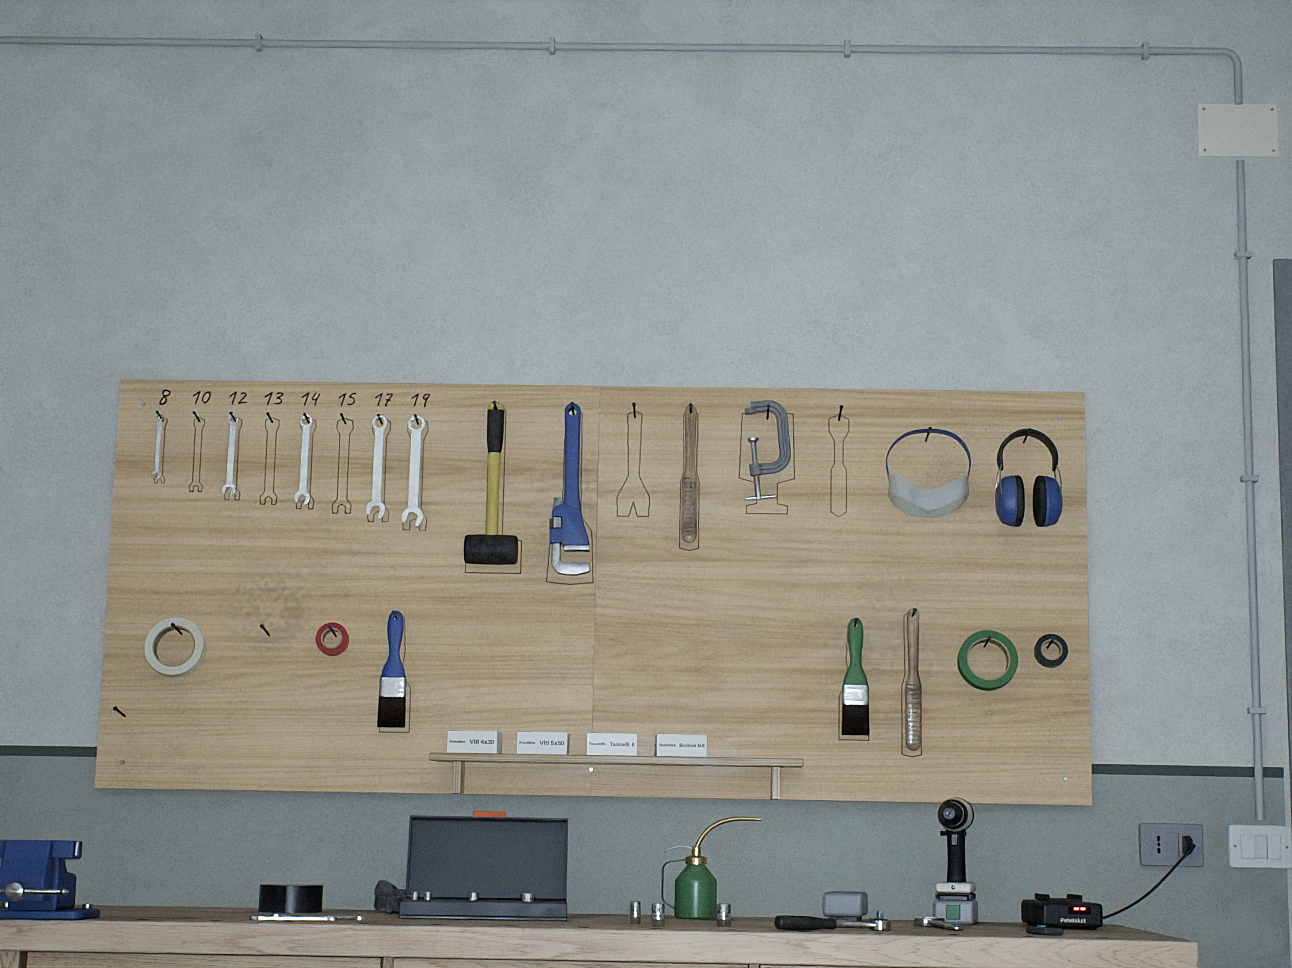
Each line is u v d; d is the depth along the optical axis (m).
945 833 3.881
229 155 4.258
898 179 4.220
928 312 4.173
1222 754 4.016
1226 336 4.151
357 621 4.059
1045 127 4.231
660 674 4.029
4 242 4.238
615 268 4.202
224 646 4.056
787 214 4.213
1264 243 4.181
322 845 4.023
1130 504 4.100
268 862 4.020
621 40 4.281
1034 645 4.023
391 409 4.127
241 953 3.364
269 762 4.017
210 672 4.048
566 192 4.230
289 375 4.179
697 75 4.265
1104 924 3.950
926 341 4.163
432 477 4.103
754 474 4.044
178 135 4.268
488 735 3.941
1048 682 4.011
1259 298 4.163
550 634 4.046
